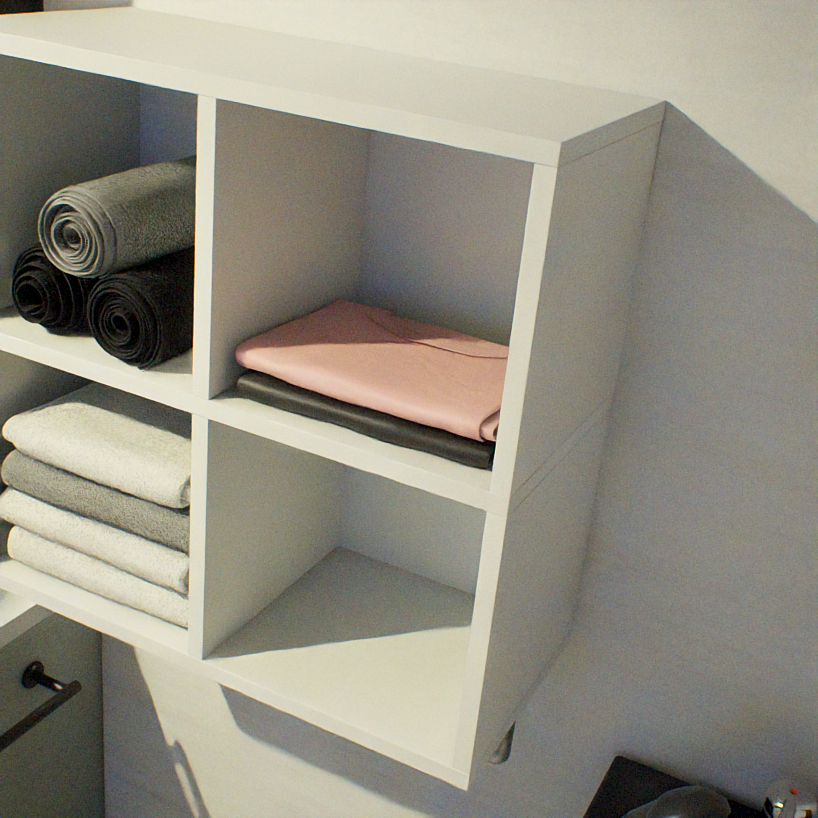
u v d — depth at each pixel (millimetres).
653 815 941
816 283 1016
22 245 1170
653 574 1184
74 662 1563
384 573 1307
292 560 1253
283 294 1087
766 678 1164
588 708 1275
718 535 1137
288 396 1001
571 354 961
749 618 1151
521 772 1347
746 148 1006
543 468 976
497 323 1162
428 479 940
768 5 961
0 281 1156
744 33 977
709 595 1163
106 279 1046
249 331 1050
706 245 1049
